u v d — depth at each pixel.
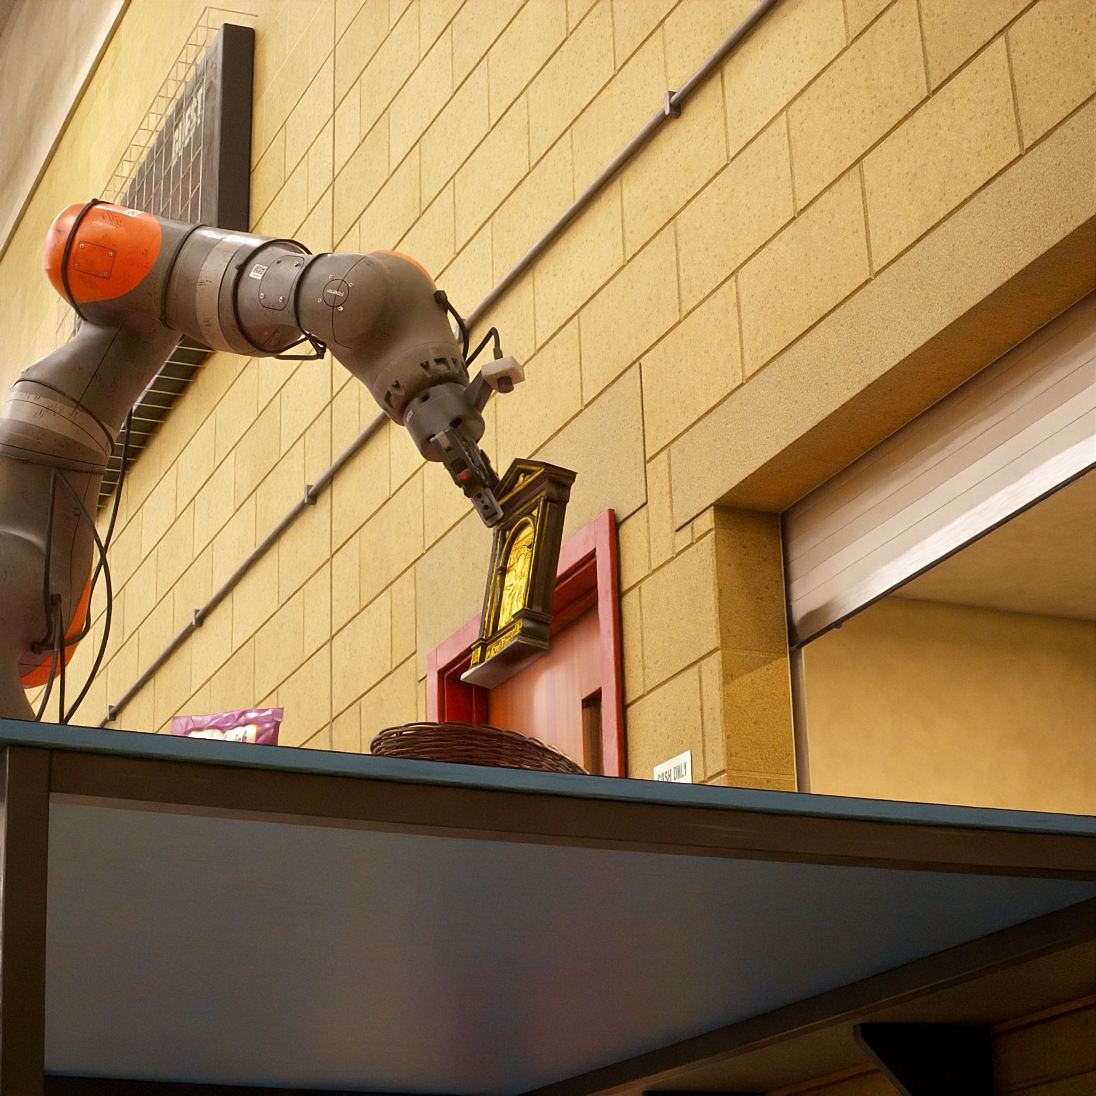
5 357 11.479
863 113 4.063
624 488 4.787
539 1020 3.254
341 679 6.254
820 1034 3.406
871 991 3.017
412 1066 3.631
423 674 5.703
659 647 4.562
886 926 2.724
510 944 2.747
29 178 11.322
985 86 3.711
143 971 2.865
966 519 3.922
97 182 9.944
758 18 4.439
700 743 4.362
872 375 3.944
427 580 5.750
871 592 4.175
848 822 2.234
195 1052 3.470
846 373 4.024
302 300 2.559
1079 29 3.481
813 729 6.101
